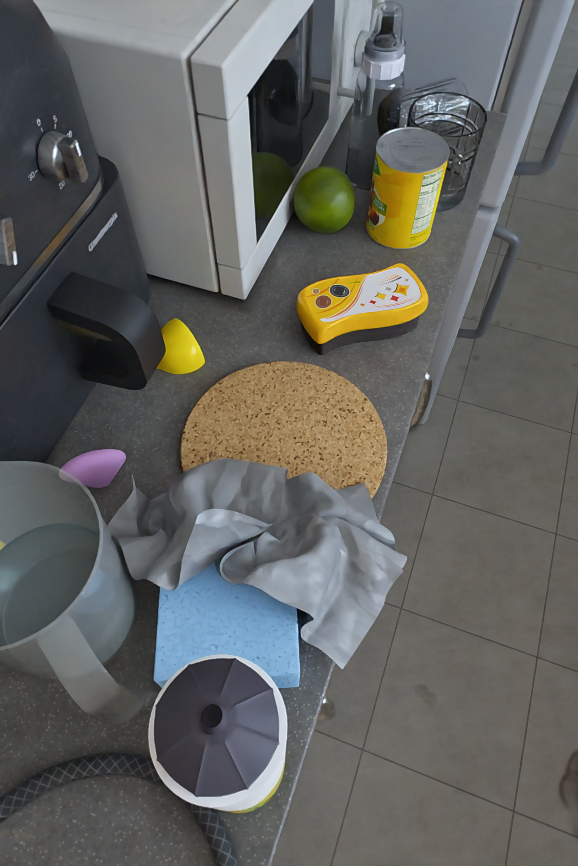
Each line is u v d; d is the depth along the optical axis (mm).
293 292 674
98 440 577
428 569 1446
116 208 521
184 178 541
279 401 586
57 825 418
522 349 1788
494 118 840
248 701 263
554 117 2385
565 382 1725
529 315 1856
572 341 1802
